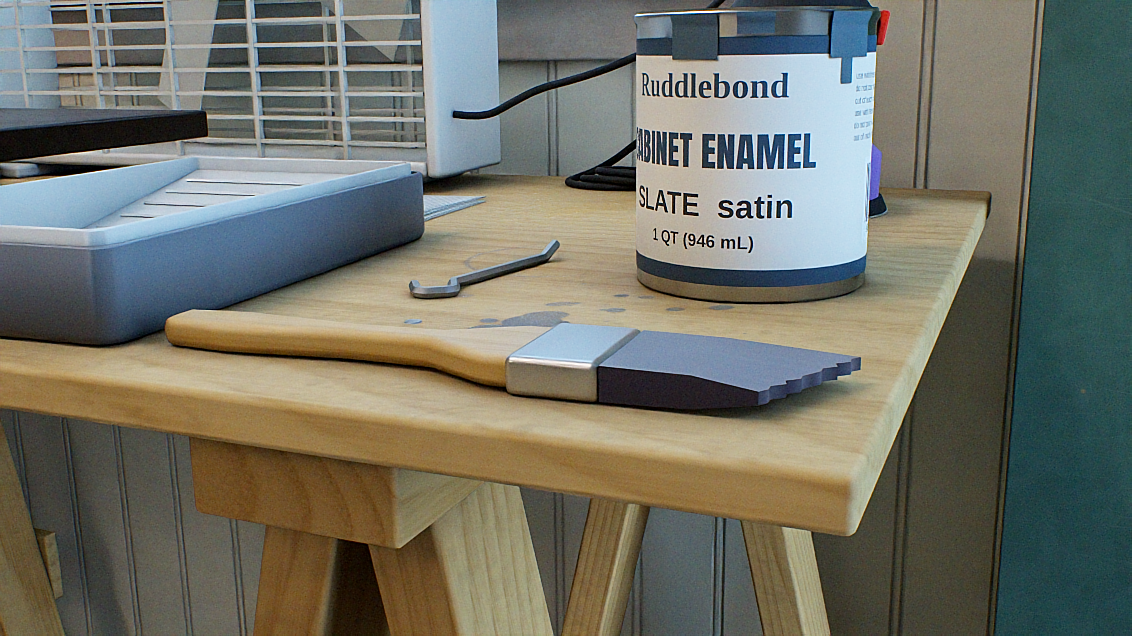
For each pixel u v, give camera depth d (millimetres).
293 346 417
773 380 349
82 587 1412
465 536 441
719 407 346
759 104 474
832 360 370
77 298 435
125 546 1366
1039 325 788
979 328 917
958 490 953
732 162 482
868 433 331
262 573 464
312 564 452
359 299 517
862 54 486
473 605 440
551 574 1132
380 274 573
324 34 1009
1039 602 831
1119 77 736
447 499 418
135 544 1358
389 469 383
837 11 469
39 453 1390
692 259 500
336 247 581
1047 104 756
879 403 358
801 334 444
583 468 330
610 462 326
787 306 491
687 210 497
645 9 956
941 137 896
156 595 1363
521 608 473
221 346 426
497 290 531
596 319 473
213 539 1305
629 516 897
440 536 426
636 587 1097
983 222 773
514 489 481
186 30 1039
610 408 357
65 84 1243
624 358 365
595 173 934
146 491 1331
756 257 489
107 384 399
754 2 717
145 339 451
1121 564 803
